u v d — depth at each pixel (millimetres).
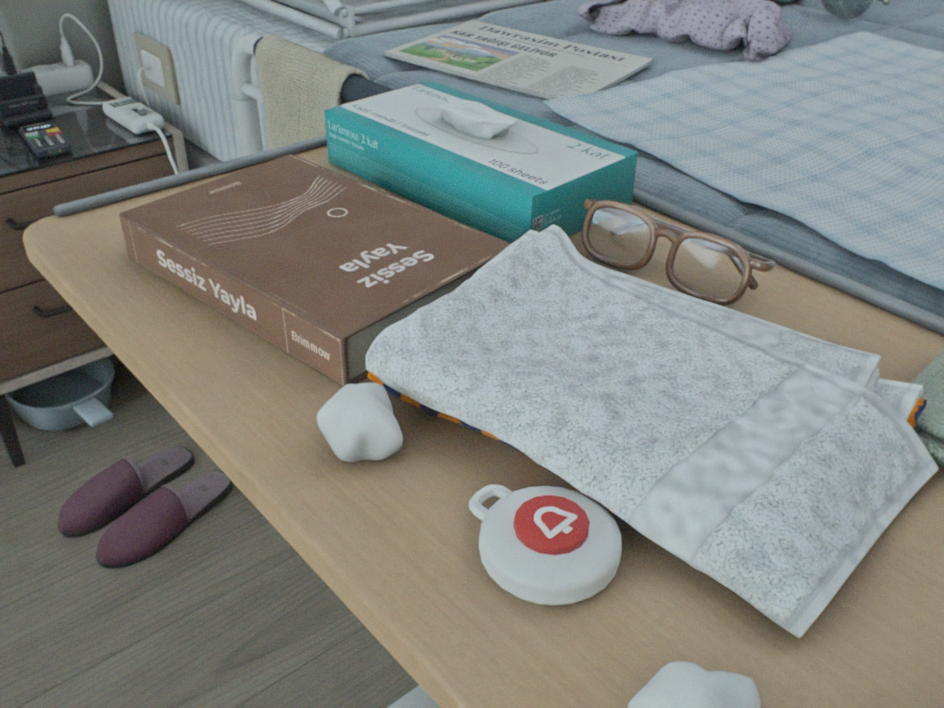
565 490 394
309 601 1398
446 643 346
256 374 491
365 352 486
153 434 1728
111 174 1495
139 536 1451
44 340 1547
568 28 1353
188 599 1398
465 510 407
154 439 1715
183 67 1540
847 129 969
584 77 1113
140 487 1566
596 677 335
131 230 577
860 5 1358
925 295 693
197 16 1448
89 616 1368
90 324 556
